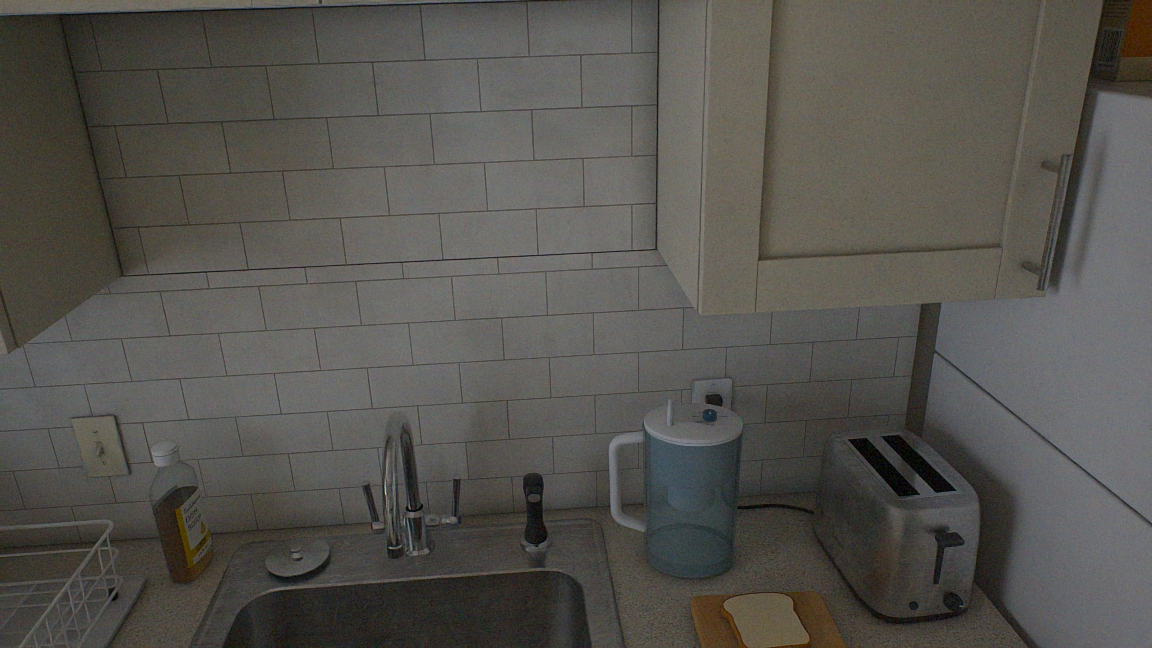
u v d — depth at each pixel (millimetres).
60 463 1383
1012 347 1184
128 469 1394
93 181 1204
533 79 1217
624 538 1412
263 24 1161
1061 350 1077
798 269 1027
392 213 1273
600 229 1310
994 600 1267
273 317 1319
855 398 1461
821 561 1340
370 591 1326
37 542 1435
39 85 1079
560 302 1349
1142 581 956
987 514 1273
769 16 913
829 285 1038
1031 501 1159
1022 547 1187
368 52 1185
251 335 1328
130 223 1247
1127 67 1060
